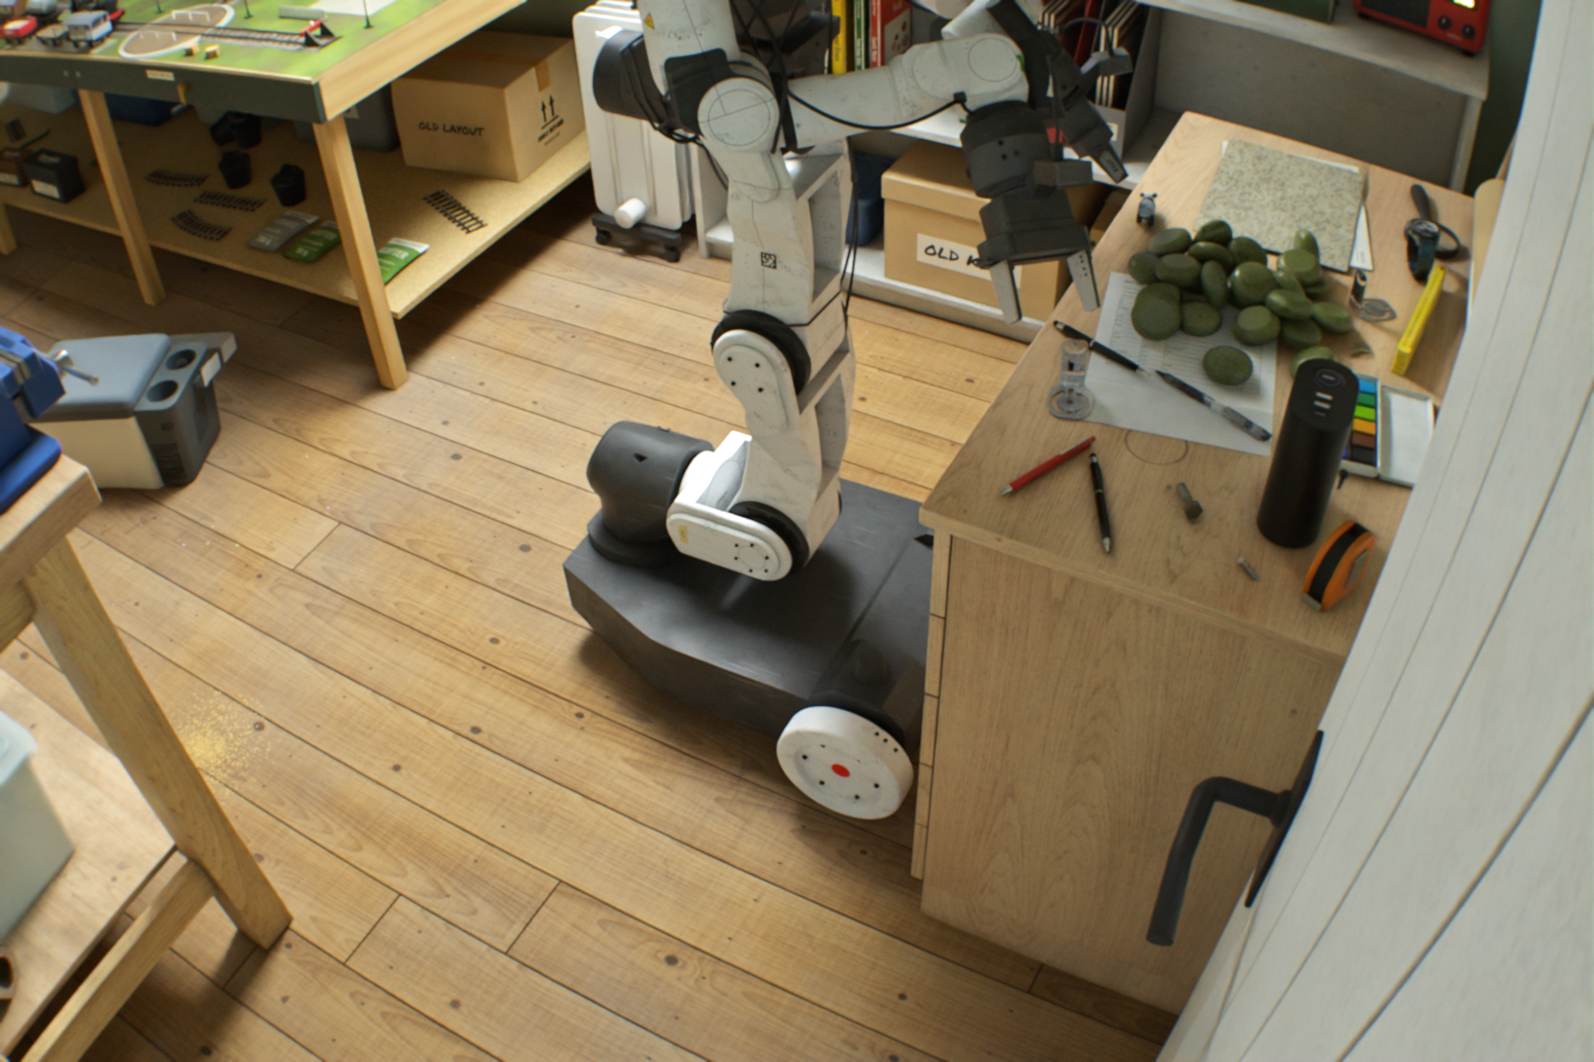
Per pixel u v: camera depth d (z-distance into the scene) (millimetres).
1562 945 162
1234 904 1469
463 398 2729
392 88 2981
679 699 2085
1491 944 204
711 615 2041
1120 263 1583
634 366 2779
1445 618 400
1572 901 165
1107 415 1373
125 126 3543
